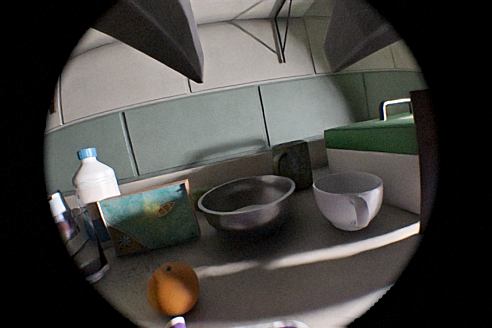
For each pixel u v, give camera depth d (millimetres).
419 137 173
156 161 488
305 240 229
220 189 362
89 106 441
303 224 268
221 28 482
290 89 533
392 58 596
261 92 519
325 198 215
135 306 159
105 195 298
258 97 523
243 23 491
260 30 501
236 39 492
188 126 494
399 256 153
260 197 370
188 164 506
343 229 223
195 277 159
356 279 148
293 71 529
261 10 455
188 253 251
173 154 494
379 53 579
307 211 305
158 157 488
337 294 139
